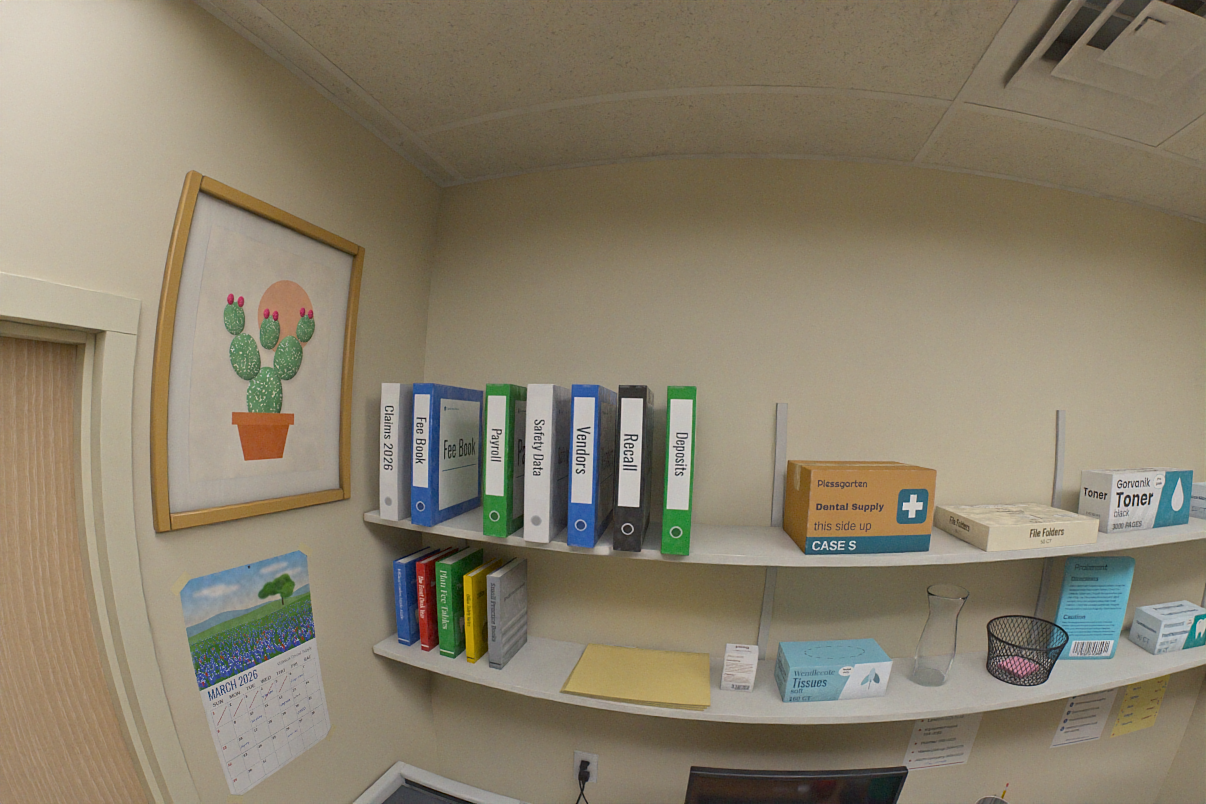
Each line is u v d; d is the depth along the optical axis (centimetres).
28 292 31.1
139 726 41.9
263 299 71.2
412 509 92.9
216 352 62.3
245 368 68.5
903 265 94.4
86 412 42.9
